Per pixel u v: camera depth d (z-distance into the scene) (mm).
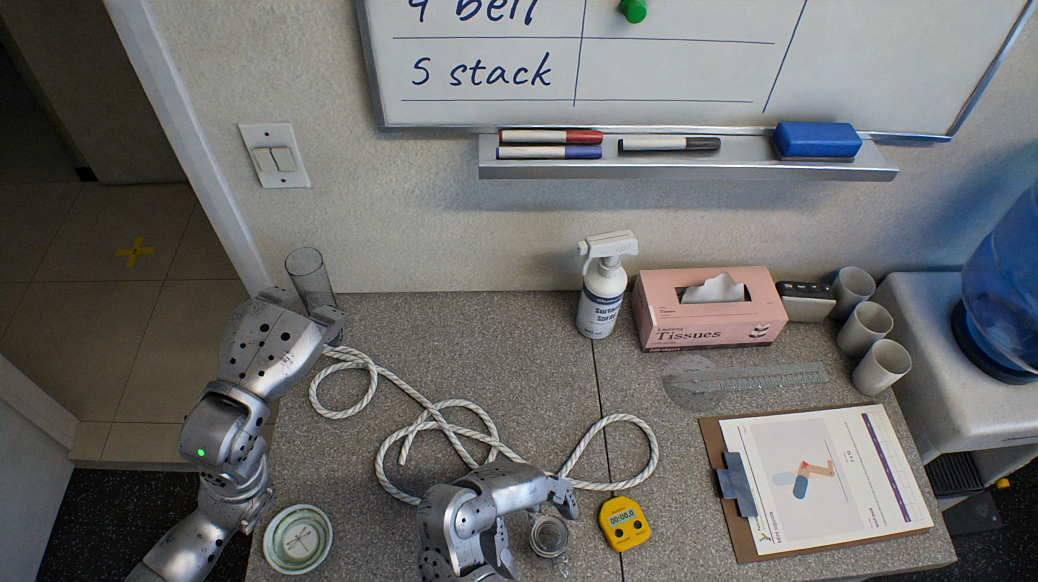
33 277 2174
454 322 1028
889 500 845
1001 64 710
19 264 2213
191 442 462
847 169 736
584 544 808
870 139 816
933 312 972
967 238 1001
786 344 1019
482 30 659
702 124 775
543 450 890
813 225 962
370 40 658
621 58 693
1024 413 853
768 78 719
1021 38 676
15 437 1468
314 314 567
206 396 507
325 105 745
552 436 904
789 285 1002
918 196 912
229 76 702
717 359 997
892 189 898
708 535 818
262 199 871
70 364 1946
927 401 923
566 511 682
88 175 2483
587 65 700
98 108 2165
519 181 862
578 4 638
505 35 665
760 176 743
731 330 963
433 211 906
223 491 540
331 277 1027
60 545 1575
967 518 1654
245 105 737
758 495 850
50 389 1883
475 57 686
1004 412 854
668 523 828
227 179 836
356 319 1026
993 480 1078
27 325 2036
